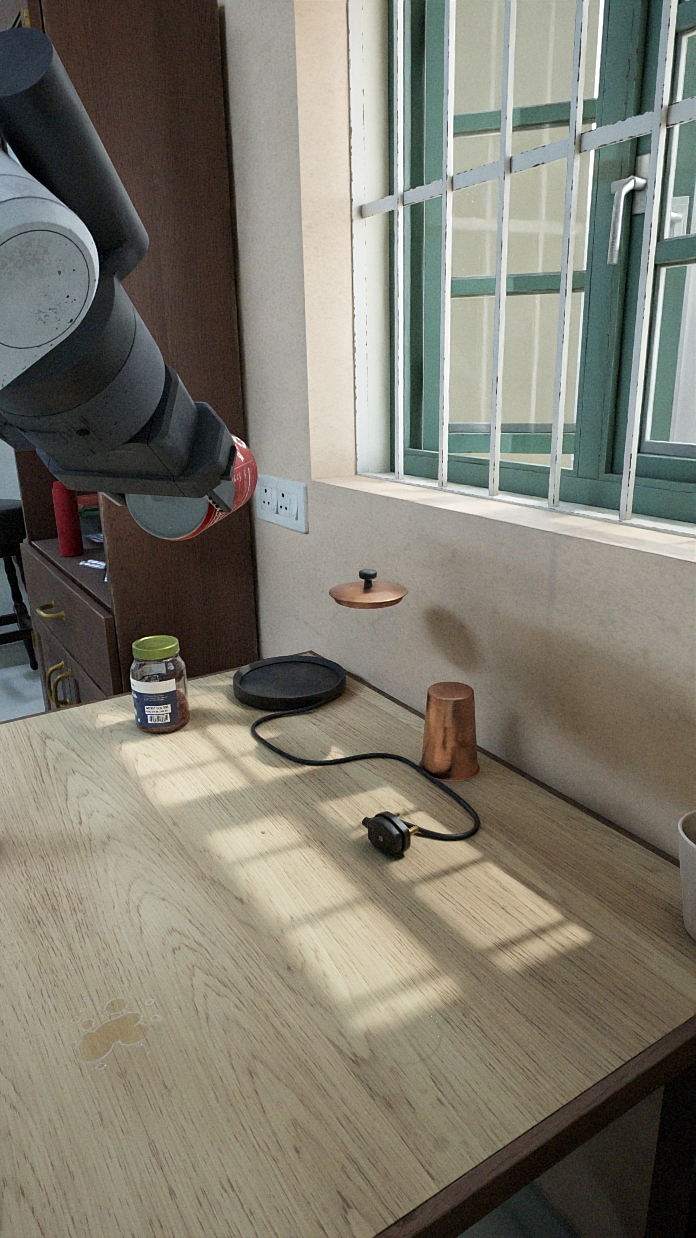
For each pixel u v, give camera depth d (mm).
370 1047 583
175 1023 608
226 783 958
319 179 1195
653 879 764
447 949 679
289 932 703
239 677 1239
